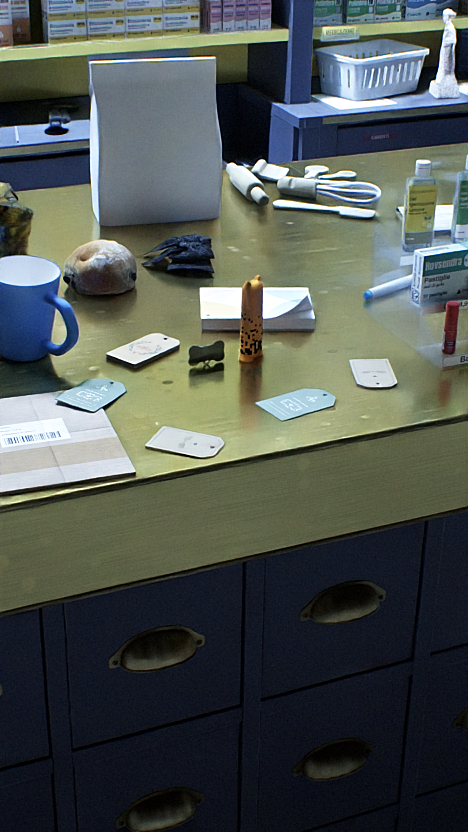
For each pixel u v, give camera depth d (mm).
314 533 1453
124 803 1570
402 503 1486
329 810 1726
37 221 2050
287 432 1423
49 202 2137
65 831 1546
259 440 1406
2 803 1492
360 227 2044
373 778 1733
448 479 1498
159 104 1981
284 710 1608
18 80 3516
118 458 1357
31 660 1417
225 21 3404
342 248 1956
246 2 3404
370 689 1654
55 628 1406
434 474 1486
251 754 1614
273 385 1528
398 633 1628
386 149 3576
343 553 1531
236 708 1570
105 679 1471
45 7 3216
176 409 1469
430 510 1508
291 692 1598
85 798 1541
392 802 1772
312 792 1697
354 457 1427
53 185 3238
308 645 1575
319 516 1445
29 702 1442
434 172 2321
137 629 1458
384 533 1543
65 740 1483
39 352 1577
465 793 1822
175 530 1373
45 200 2147
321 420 1450
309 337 1655
